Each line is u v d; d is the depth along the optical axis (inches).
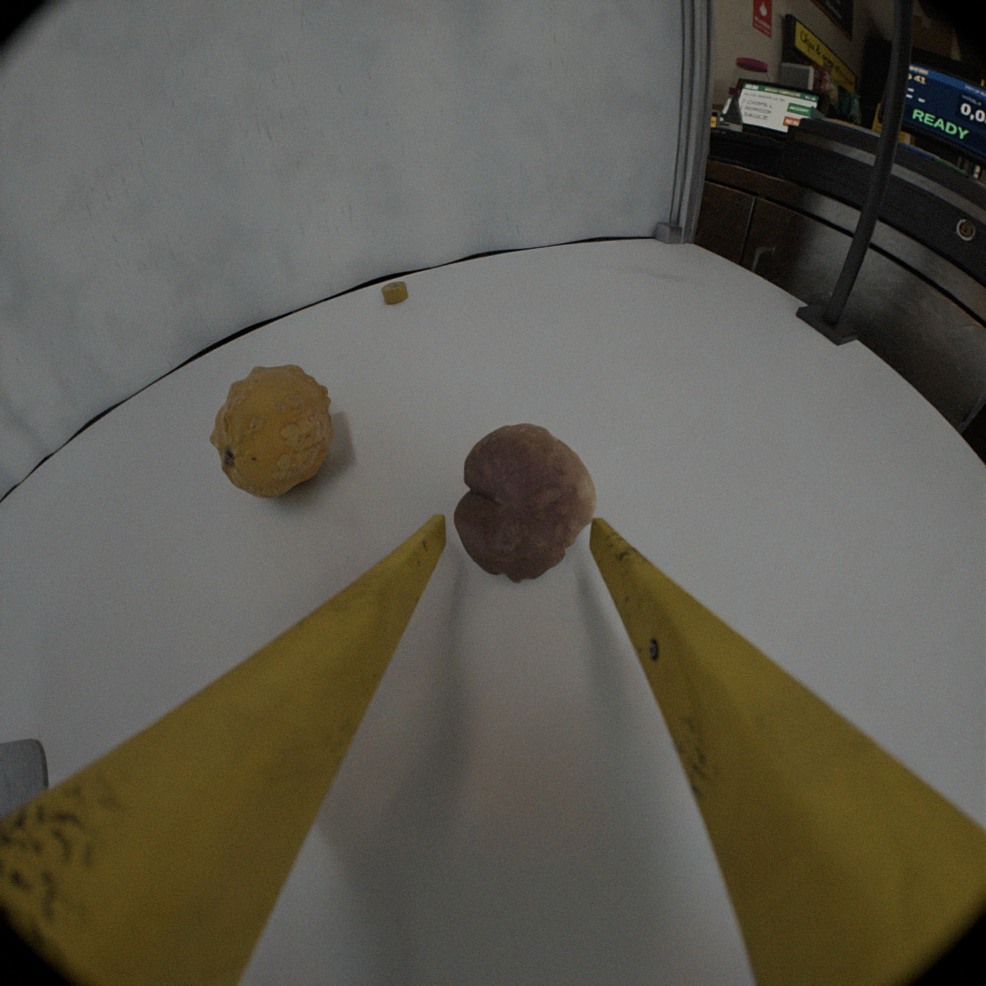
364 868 2.77
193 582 5.61
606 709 4.04
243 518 6.52
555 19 6.64
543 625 4.88
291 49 5.39
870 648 3.58
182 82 4.29
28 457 9.67
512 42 7.26
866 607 4.02
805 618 4.24
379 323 11.16
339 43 5.86
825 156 9.93
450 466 6.87
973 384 7.30
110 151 4.66
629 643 4.56
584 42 7.75
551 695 4.25
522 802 3.38
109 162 4.95
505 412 7.69
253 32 4.11
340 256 12.80
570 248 15.02
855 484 5.61
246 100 6.16
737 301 11.12
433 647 4.80
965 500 4.58
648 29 6.98
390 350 9.87
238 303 12.40
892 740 2.48
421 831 3.16
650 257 14.14
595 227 15.90
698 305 10.75
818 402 7.31
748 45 16.11
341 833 3.09
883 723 2.73
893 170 6.57
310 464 5.85
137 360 10.96
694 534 5.49
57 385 9.23
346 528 6.18
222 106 5.86
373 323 11.23
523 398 7.94
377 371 9.23
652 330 9.60
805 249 14.79
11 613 4.69
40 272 5.44
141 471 8.01
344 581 5.53
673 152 12.61
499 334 9.84
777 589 4.65
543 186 12.94
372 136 9.35
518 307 10.90
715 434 6.84
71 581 5.60
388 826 3.20
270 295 12.56
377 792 3.50
